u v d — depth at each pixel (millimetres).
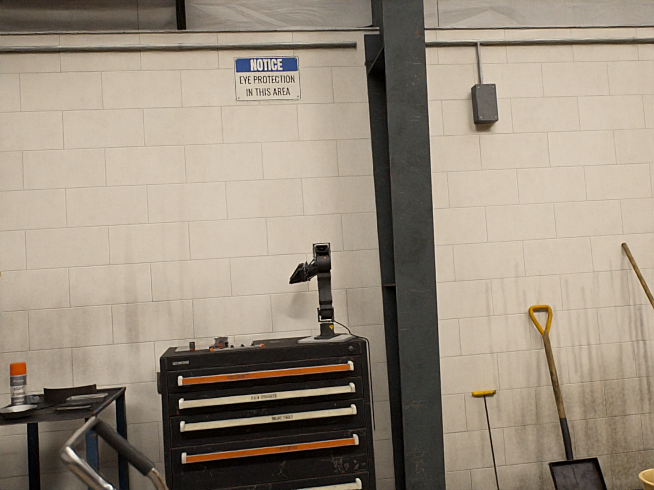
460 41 3466
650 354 3507
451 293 3386
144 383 3151
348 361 2738
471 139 3462
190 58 3296
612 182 3551
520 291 3436
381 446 3280
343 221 3338
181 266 3214
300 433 2687
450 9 3668
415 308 2996
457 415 3343
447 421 3334
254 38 3347
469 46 3499
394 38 2943
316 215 3322
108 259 3171
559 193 3506
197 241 3233
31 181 3150
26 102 3174
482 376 3375
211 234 3245
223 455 2589
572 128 3543
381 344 3318
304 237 3306
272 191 3301
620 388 3470
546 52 3556
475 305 3398
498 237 3442
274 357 2691
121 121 3227
